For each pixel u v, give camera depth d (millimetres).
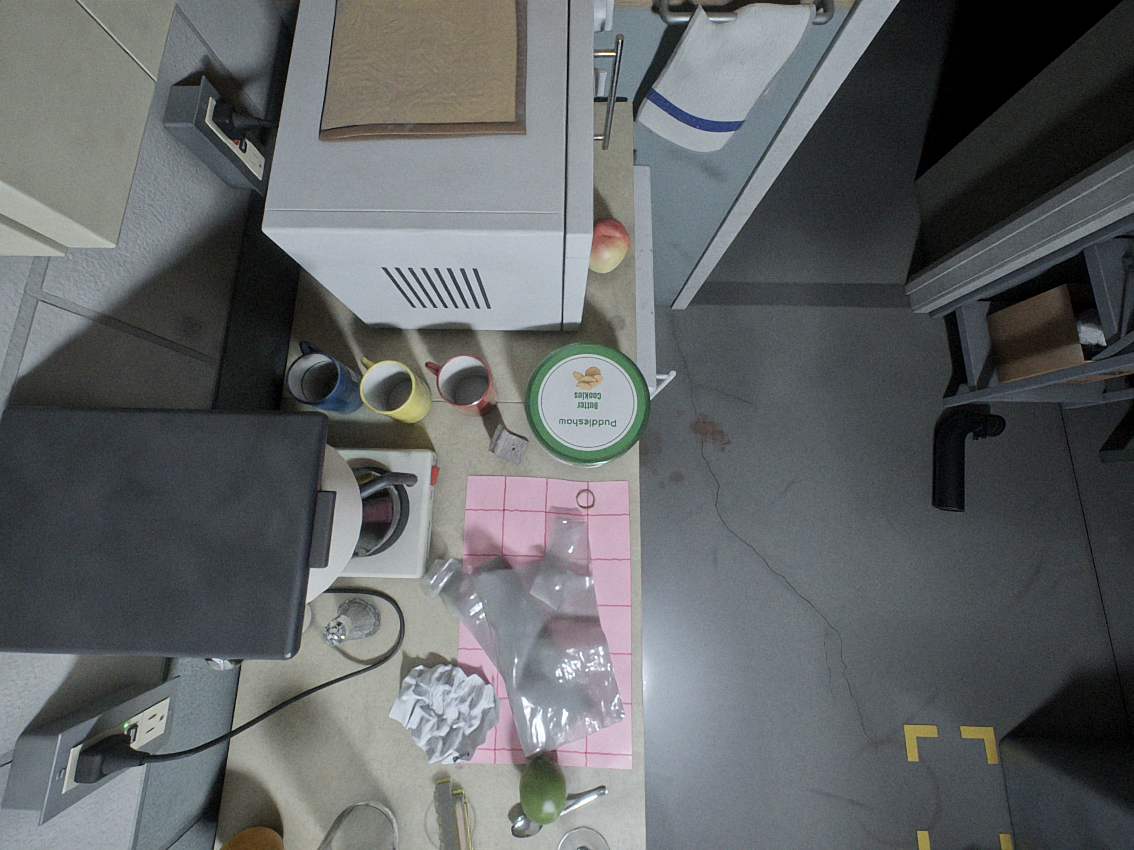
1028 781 1262
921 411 1561
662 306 1654
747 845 1306
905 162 1765
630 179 738
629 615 600
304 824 556
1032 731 1356
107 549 307
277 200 430
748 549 1474
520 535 623
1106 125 1132
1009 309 1425
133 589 301
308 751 573
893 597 1439
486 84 444
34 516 312
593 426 574
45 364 369
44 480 317
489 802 559
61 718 383
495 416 659
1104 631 1410
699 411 1571
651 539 1485
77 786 363
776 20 606
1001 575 1448
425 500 599
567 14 474
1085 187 1090
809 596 1442
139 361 451
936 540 1473
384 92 446
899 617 1426
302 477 315
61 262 379
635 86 769
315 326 692
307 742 575
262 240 634
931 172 1666
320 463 324
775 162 917
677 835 1313
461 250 451
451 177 433
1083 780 1149
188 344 511
